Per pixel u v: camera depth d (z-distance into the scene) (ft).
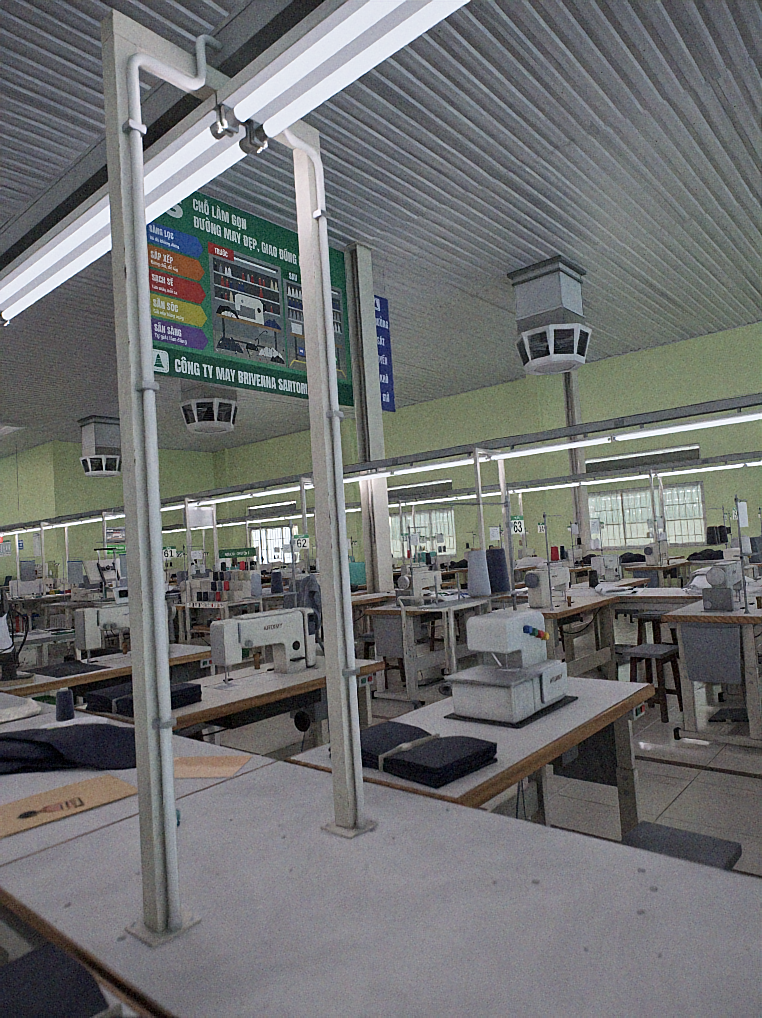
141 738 3.204
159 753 3.199
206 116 3.877
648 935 2.879
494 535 25.561
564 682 6.872
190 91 3.795
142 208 3.304
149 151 4.254
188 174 4.452
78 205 5.175
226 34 3.746
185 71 3.647
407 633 17.464
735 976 2.583
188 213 20.352
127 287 3.275
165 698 3.177
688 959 2.703
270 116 3.915
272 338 22.524
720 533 20.348
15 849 4.199
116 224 3.326
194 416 35.867
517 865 3.566
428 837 3.975
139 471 3.242
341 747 4.156
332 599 4.199
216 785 5.120
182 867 3.803
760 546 27.143
